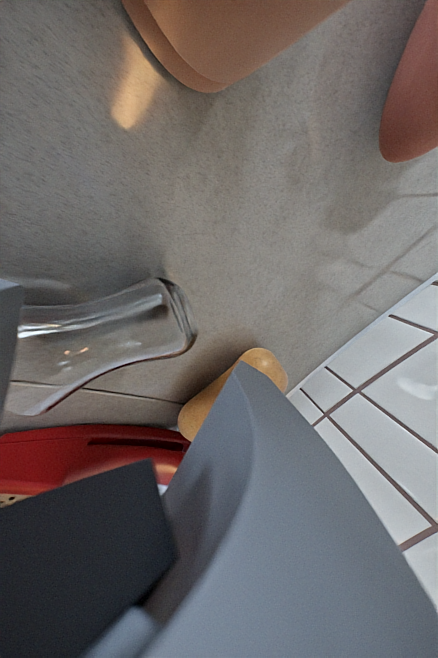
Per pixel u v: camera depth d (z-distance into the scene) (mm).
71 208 104
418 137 122
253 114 114
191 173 114
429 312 285
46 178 97
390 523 242
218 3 58
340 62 121
